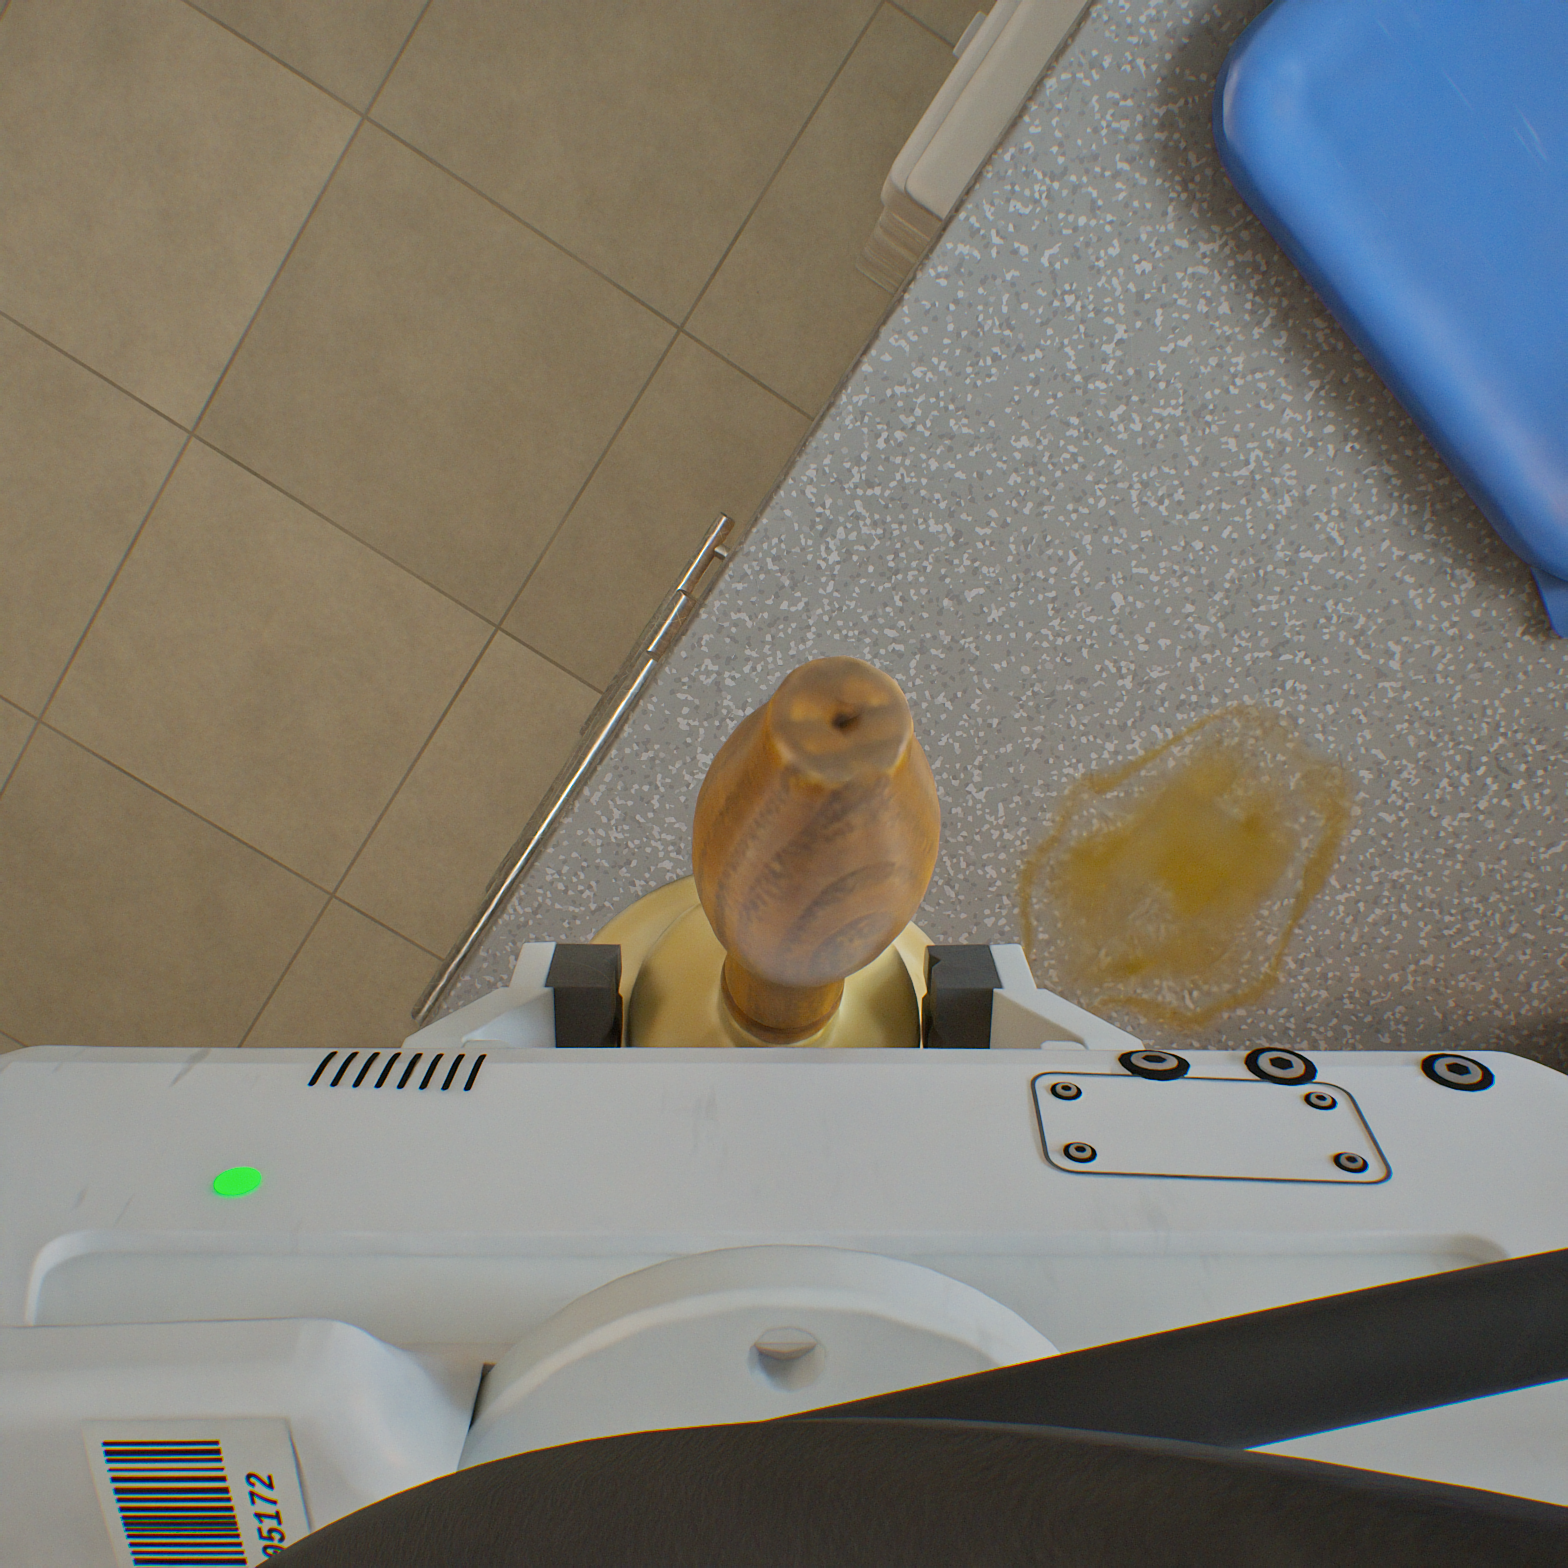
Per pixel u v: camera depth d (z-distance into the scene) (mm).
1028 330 410
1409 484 419
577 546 1337
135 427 1314
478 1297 149
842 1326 127
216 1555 123
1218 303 407
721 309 1281
